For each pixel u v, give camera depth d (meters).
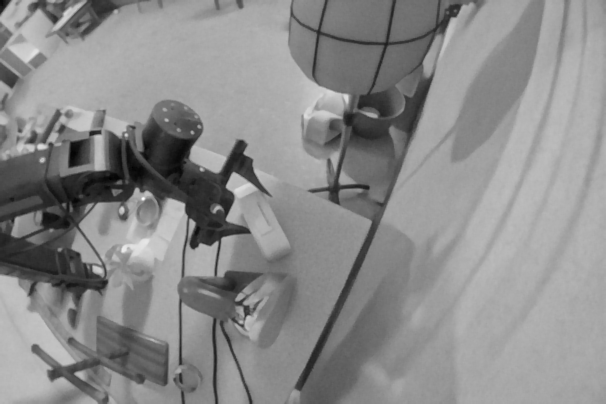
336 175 0.994
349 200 1.220
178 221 0.439
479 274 0.231
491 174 0.273
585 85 0.100
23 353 0.266
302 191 0.446
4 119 0.470
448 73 0.790
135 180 0.204
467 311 0.224
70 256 0.308
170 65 1.367
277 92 1.308
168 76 1.350
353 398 0.407
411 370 0.276
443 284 0.305
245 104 1.298
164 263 0.429
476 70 0.441
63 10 1.365
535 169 0.179
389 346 0.383
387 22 0.207
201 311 0.227
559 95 0.142
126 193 0.209
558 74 0.140
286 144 1.259
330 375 0.662
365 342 0.519
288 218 0.440
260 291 0.247
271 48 1.368
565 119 0.134
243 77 1.329
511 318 0.156
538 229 0.158
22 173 0.110
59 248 0.401
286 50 1.363
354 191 1.226
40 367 0.286
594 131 0.097
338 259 0.431
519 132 0.220
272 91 1.310
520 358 0.127
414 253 0.478
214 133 1.272
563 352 0.092
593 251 0.092
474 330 0.198
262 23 1.416
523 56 0.219
